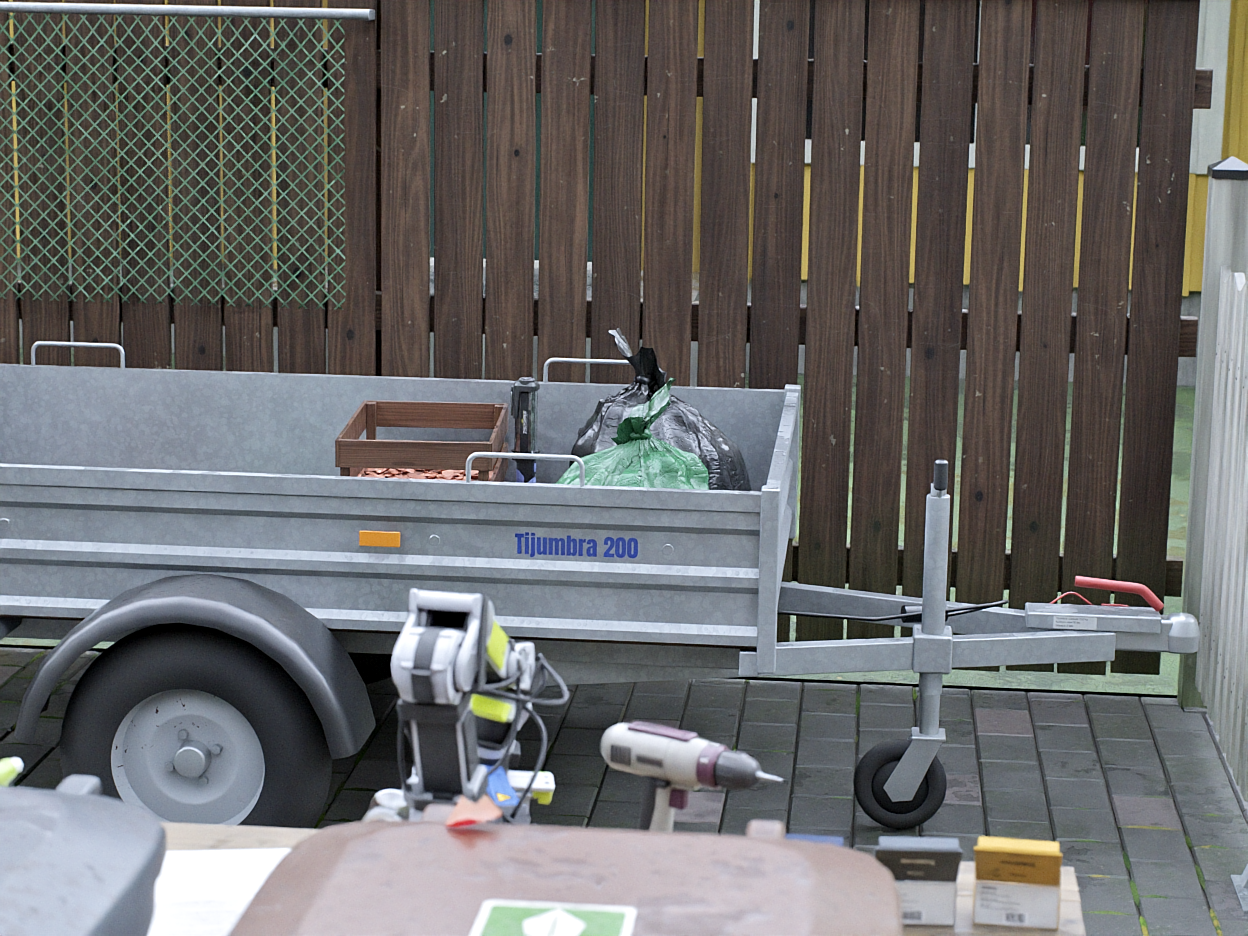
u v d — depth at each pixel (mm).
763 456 6198
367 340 6612
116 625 4967
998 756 6081
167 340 6664
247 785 5088
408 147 6508
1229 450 6029
